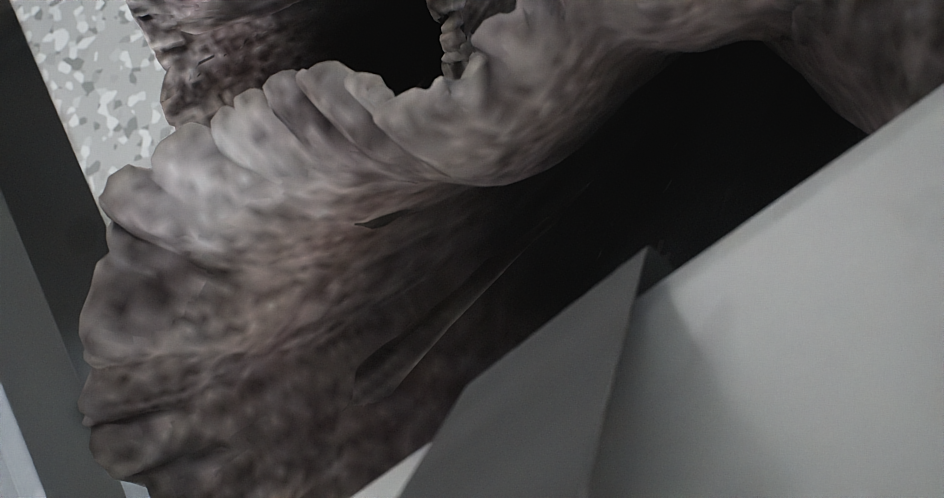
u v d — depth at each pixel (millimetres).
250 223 150
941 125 90
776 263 90
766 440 79
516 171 140
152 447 159
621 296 91
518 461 67
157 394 157
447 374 169
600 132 173
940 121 91
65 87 507
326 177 147
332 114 141
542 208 172
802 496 74
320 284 157
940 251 81
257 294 155
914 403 74
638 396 89
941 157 88
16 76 1003
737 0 132
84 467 548
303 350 162
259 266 153
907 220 85
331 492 166
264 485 162
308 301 157
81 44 507
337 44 193
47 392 552
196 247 151
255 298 155
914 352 77
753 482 77
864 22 126
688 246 179
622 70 141
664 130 180
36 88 998
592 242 176
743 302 90
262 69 192
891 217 87
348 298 160
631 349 94
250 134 147
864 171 92
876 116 131
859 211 89
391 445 168
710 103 185
